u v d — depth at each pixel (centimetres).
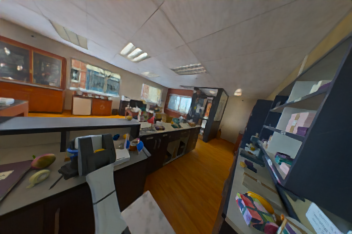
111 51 244.2
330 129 26.7
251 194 56.1
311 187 28.3
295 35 89.0
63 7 127.5
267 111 132.4
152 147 128.0
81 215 50.2
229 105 434.7
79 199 47.3
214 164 225.3
